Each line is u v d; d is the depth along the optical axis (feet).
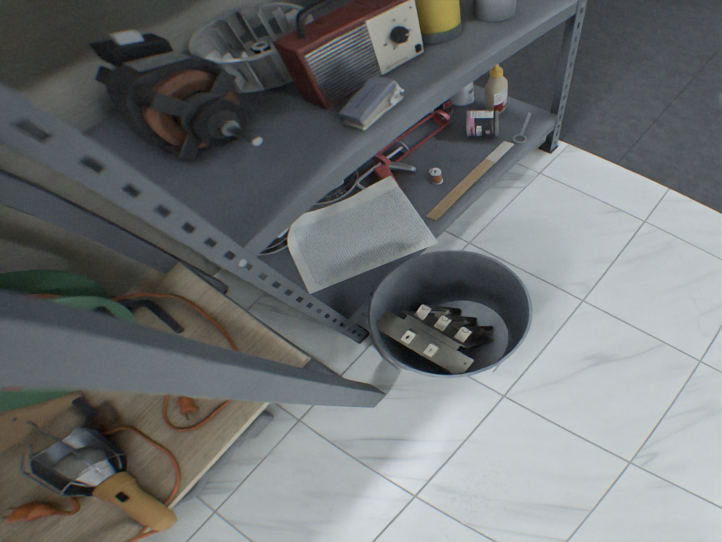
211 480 2.571
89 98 1.712
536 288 3.185
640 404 2.819
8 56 1.461
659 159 3.716
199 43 1.728
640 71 4.272
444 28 1.852
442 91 1.802
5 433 1.898
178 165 1.628
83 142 0.774
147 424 2.105
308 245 2.832
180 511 2.476
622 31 4.623
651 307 3.118
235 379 1.142
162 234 2.555
